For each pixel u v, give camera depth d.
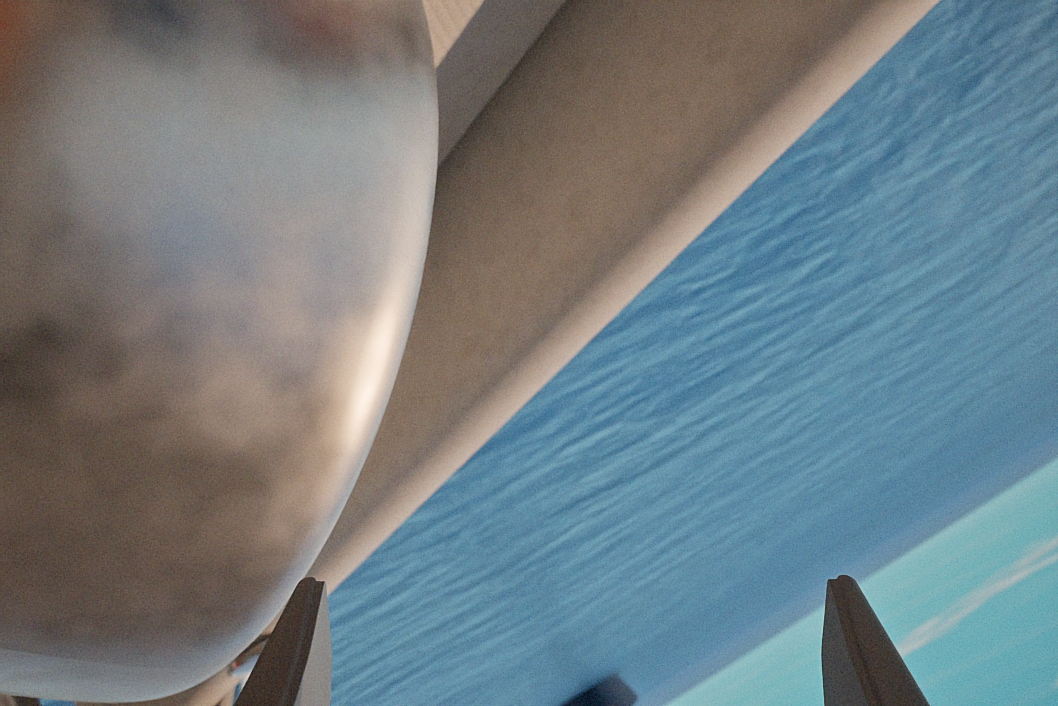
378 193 0.299
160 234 0.275
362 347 0.298
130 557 0.294
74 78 0.270
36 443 0.275
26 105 0.266
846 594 0.176
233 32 0.288
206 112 0.281
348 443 0.303
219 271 0.281
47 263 0.267
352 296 0.295
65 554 0.289
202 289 0.279
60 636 0.305
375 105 0.303
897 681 0.163
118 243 0.272
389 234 0.300
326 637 0.182
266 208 0.285
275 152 0.287
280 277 0.287
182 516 0.292
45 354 0.270
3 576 0.289
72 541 0.287
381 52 0.309
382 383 0.305
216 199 0.280
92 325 0.272
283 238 0.287
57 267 0.268
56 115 0.268
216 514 0.295
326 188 0.292
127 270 0.273
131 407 0.279
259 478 0.295
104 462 0.281
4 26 0.268
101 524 0.287
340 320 0.294
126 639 0.310
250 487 0.295
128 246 0.272
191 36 0.283
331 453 0.301
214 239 0.280
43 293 0.267
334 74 0.299
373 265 0.298
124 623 0.306
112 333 0.273
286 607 0.176
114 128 0.272
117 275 0.272
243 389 0.287
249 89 0.287
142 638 0.311
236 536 0.299
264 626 0.326
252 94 0.287
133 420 0.280
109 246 0.271
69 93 0.269
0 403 0.270
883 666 0.165
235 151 0.283
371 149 0.299
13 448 0.274
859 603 0.175
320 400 0.295
